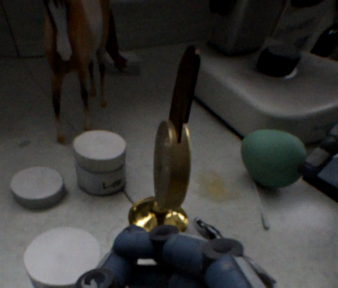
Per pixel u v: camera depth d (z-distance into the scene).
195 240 0.126
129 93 0.451
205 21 0.611
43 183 0.282
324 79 0.386
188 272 0.144
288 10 0.518
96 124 0.385
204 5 0.592
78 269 0.185
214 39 0.437
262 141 0.290
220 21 0.421
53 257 0.189
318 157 0.237
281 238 0.281
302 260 0.266
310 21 0.555
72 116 0.393
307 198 0.324
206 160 0.353
